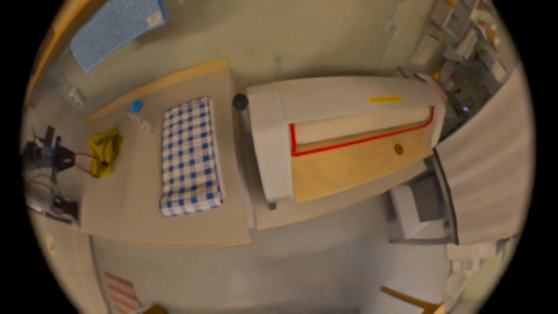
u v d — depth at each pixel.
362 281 0.919
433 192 0.789
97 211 0.307
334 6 0.419
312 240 1.106
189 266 0.956
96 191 0.340
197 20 0.380
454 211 0.457
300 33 0.523
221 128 0.465
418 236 1.043
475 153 0.337
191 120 0.433
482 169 0.292
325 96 0.405
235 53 0.551
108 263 0.749
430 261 0.885
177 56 0.475
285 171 0.403
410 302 0.465
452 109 0.610
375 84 0.470
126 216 0.326
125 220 0.320
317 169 0.471
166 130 0.420
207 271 0.957
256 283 0.942
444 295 0.568
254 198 0.574
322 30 0.519
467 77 0.784
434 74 0.732
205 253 1.025
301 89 0.433
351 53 0.640
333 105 0.393
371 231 1.117
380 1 0.374
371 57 0.667
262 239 1.106
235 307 0.825
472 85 0.740
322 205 0.566
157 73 0.500
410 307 0.663
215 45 0.493
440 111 0.434
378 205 1.214
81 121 0.425
